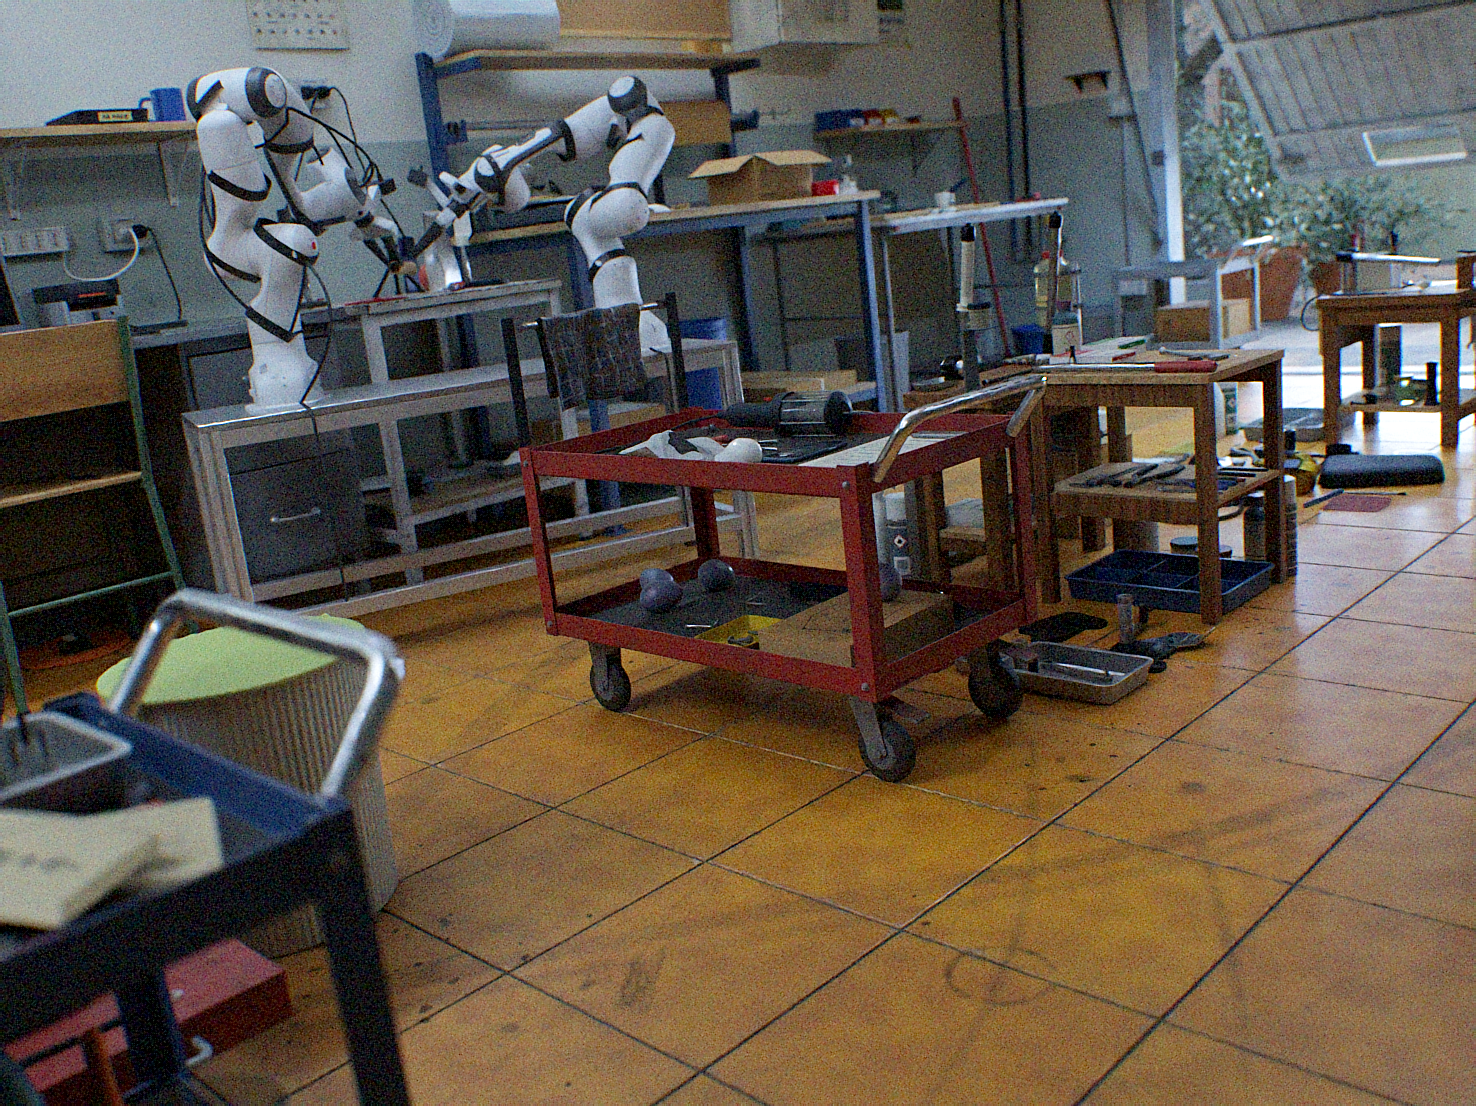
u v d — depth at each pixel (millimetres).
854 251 5628
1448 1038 1294
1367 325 4224
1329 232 7217
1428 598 2574
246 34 3712
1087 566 2888
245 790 863
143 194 3551
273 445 3271
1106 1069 1311
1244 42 5808
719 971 1567
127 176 3517
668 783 2122
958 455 2024
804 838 1880
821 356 5533
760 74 5151
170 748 940
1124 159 5704
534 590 3419
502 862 1912
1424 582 2672
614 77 4647
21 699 2813
